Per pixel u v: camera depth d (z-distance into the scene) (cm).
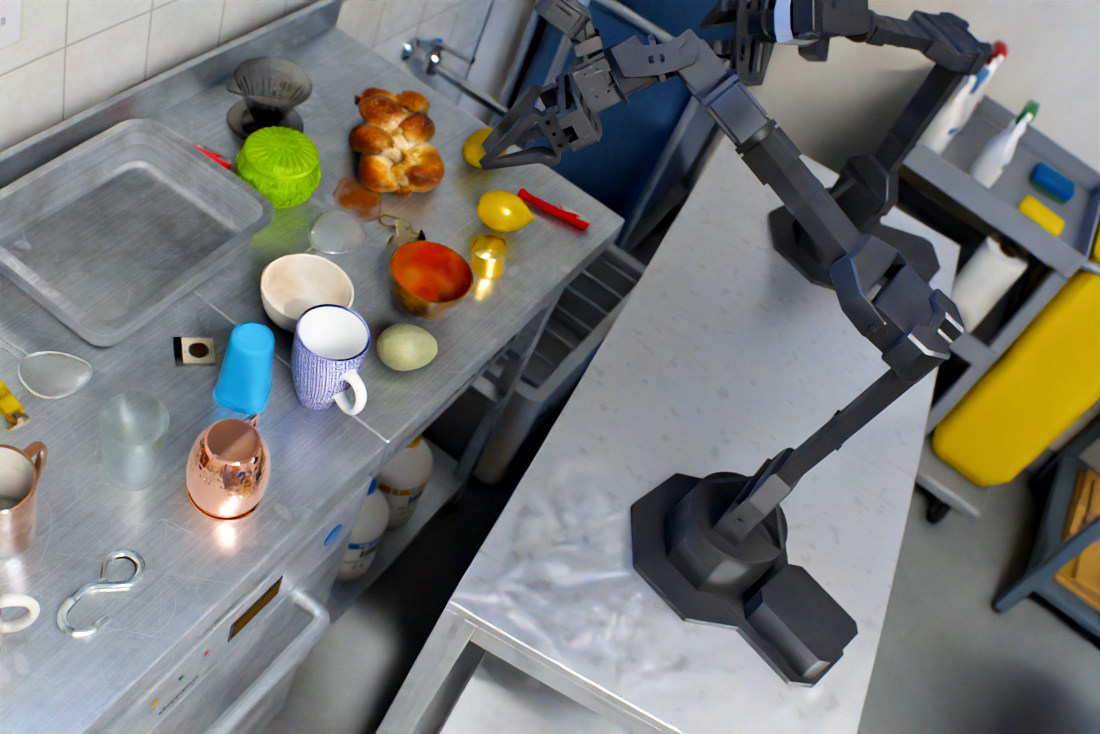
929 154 221.9
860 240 98.9
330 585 150.0
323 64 173.4
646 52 96.6
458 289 145.1
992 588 268.5
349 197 154.5
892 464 149.6
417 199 158.9
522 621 115.0
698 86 96.9
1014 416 248.2
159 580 108.0
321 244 145.5
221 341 130.6
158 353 126.3
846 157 286.2
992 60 229.7
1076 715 249.3
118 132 139.0
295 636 151.0
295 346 120.7
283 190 145.1
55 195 133.9
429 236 154.6
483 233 158.7
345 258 146.4
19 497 107.3
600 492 129.9
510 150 173.8
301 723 191.4
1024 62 247.5
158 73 152.1
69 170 133.9
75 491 111.2
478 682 181.0
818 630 119.7
